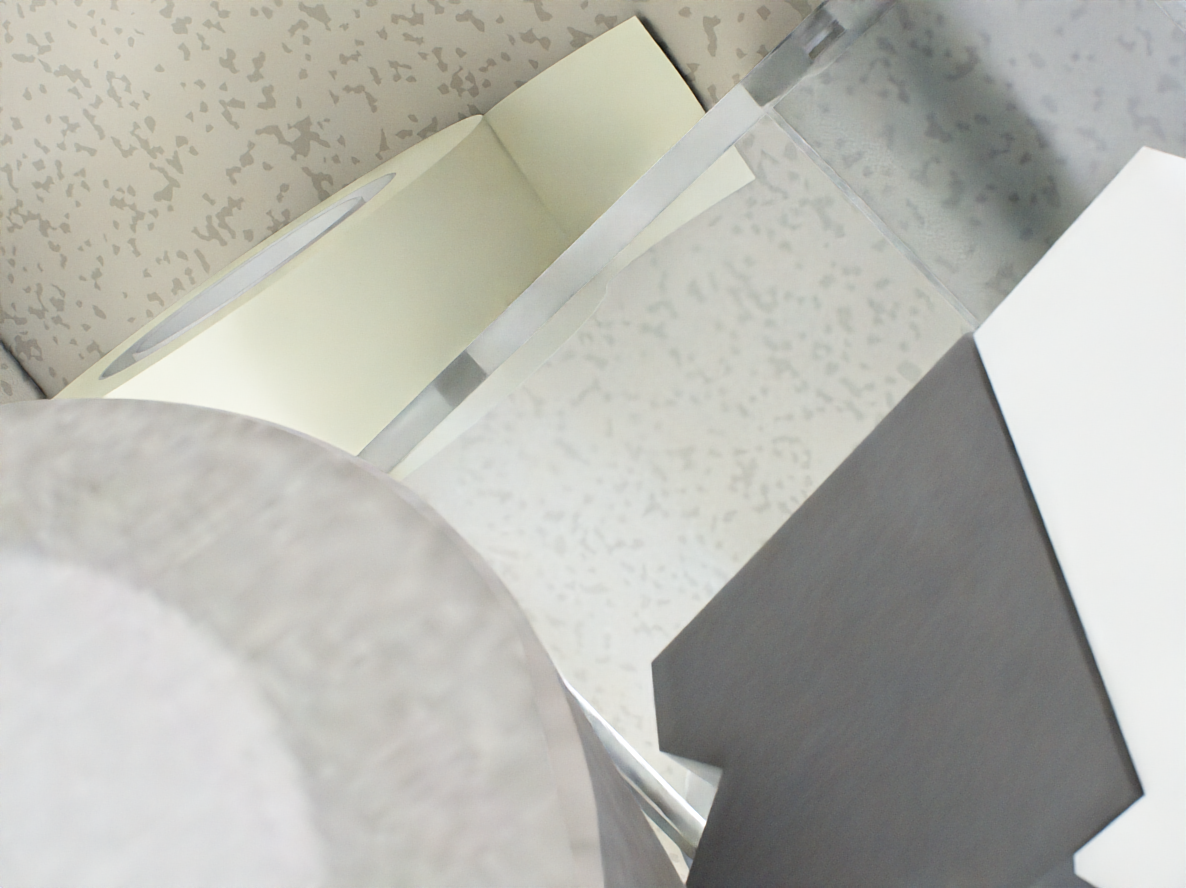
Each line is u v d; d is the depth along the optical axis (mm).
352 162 273
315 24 266
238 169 281
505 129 252
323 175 276
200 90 278
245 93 275
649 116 252
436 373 228
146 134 285
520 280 235
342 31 265
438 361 228
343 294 225
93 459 51
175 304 273
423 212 230
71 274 302
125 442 51
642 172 255
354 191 261
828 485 50
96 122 287
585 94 253
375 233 227
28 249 303
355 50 265
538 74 256
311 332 224
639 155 254
